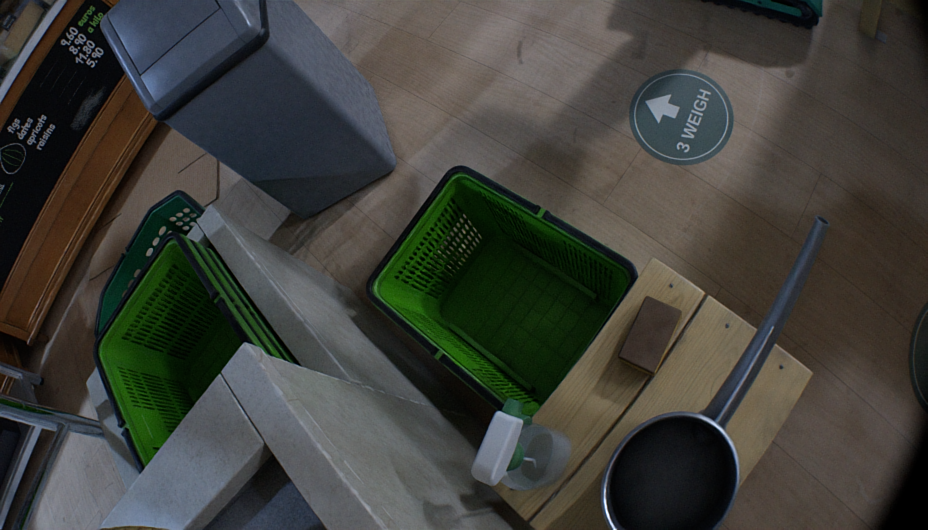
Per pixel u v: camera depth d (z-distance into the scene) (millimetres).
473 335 1181
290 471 492
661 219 1112
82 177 2211
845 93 907
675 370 594
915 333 637
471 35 1651
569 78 1393
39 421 960
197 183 2101
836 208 857
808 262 376
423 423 824
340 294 1321
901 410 603
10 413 903
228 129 1317
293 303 900
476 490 690
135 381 1001
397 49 1805
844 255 814
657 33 1288
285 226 1742
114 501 1676
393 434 679
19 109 1887
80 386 2054
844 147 879
